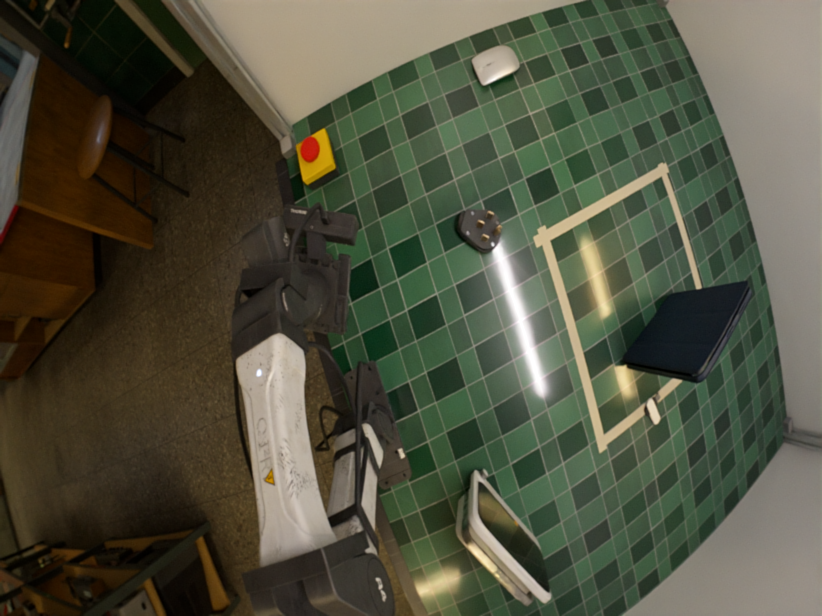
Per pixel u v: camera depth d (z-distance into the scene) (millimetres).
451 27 669
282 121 627
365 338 647
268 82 549
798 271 541
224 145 1479
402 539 604
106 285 1392
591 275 663
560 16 730
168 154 1477
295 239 364
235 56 443
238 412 358
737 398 633
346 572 224
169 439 1312
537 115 699
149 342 1365
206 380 1354
